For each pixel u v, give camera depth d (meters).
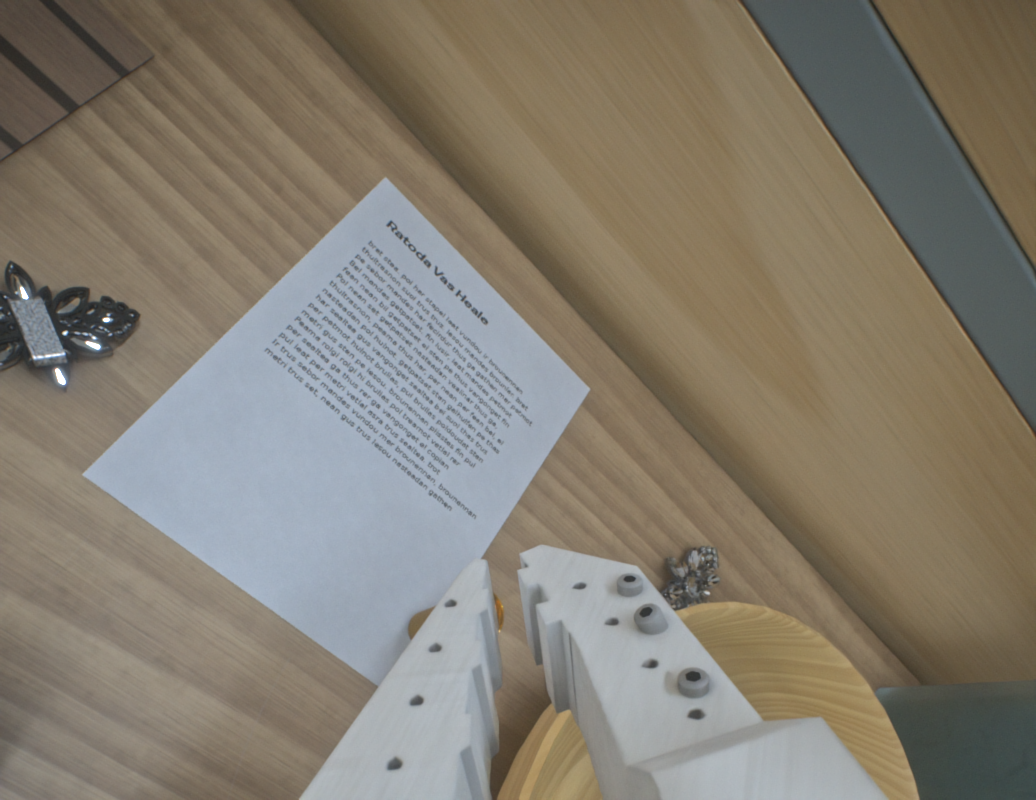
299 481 0.267
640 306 0.349
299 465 0.267
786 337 0.325
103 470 0.233
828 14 0.227
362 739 0.084
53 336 0.222
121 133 0.250
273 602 0.256
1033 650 0.412
